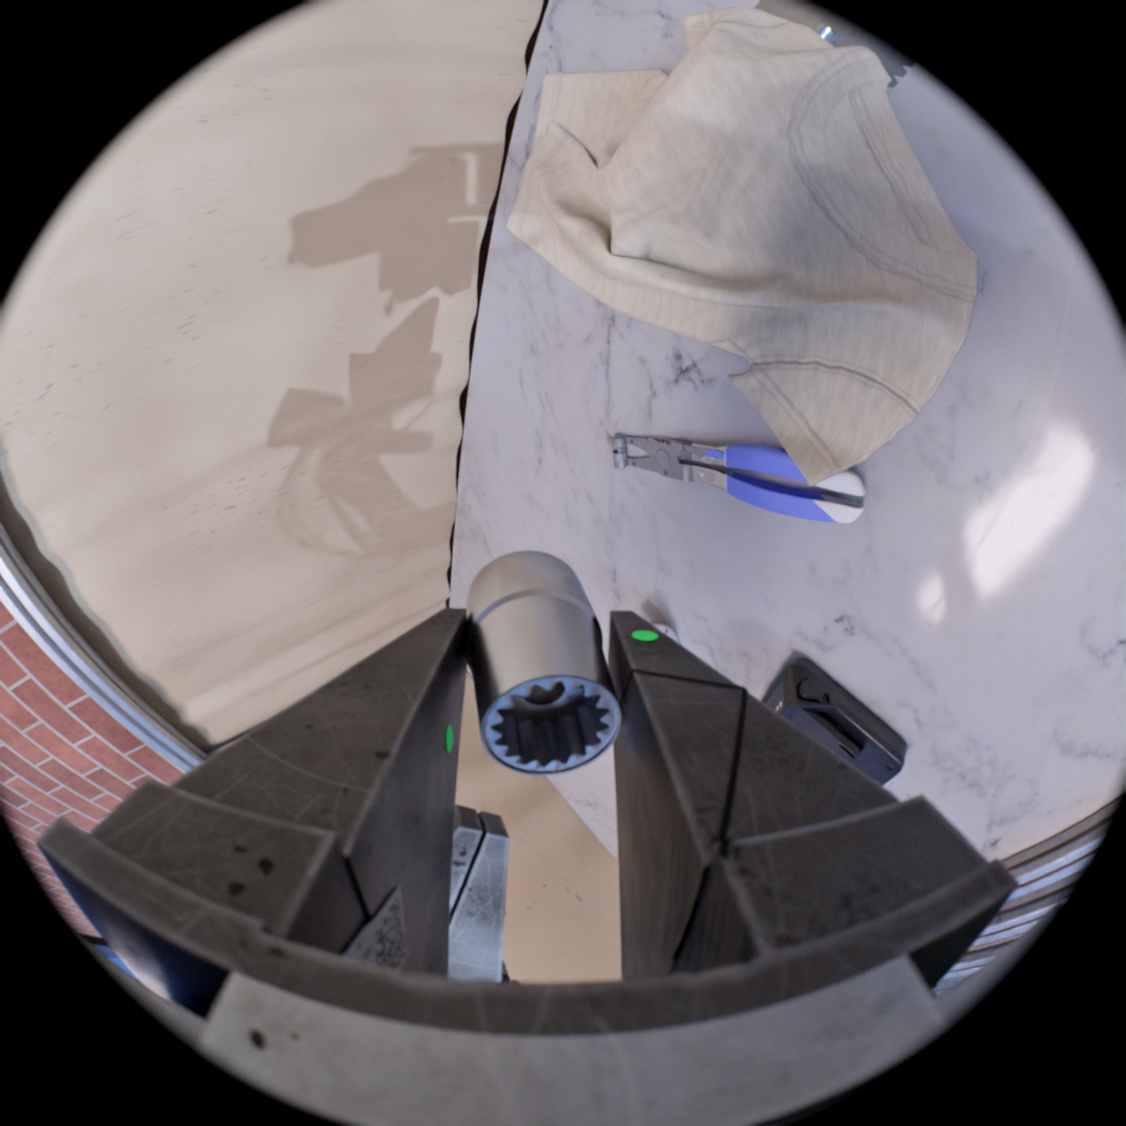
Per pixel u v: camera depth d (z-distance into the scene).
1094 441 0.118
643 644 0.088
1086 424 0.119
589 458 0.450
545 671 0.078
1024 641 0.185
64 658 0.325
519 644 0.085
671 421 0.358
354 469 0.547
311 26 0.140
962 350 0.171
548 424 0.477
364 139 0.269
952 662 0.234
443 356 0.520
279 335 0.368
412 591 0.836
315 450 0.502
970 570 0.210
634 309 0.335
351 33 0.168
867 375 0.223
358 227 0.338
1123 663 0.117
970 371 0.172
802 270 0.223
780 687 0.333
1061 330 0.113
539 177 0.316
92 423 0.268
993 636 0.205
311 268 0.344
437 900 0.064
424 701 0.067
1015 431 0.161
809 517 0.279
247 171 0.226
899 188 0.149
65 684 0.448
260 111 0.187
